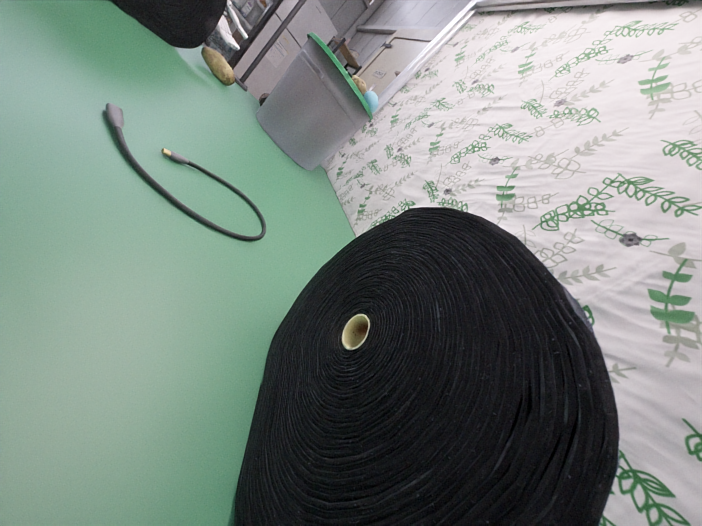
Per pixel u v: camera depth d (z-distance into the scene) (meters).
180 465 0.139
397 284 0.169
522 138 0.616
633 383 0.337
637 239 0.402
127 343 0.156
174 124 0.372
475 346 0.107
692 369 0.311
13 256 0.140
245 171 0.467
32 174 0.174
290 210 0.522
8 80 0.205
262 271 0.313
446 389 0.104
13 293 0.130
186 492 0.134
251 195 0.424
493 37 0.873
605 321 0.383
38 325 0.130
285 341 0.227
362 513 0.097
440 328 0.124
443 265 0.150
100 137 0.244
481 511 0.075
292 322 0.242
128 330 0.161
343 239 0.703
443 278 0.144
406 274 0.169
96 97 0.275
